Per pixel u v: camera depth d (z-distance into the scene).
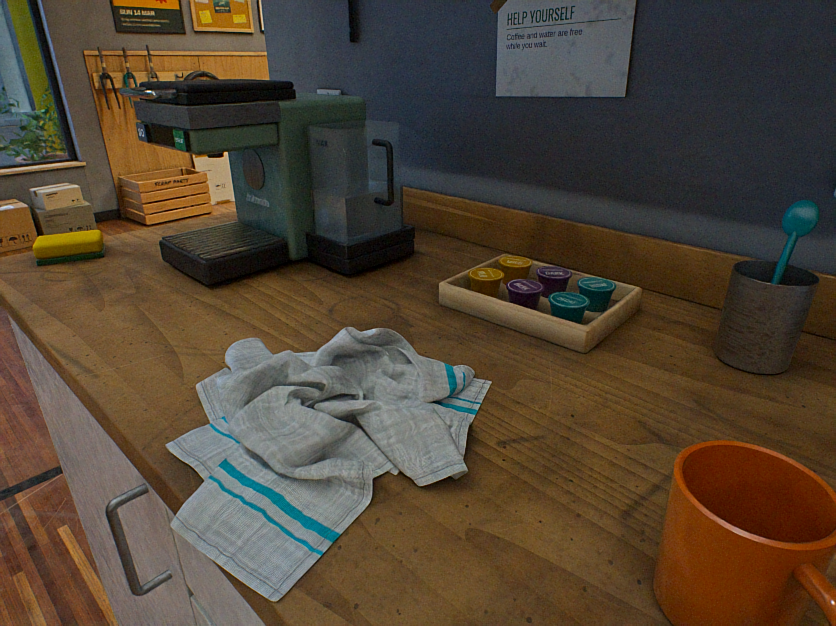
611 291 0.632
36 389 0.916
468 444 0.438
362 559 0.337
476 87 0.833
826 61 0.540
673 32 0.625
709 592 0.267
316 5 1.023
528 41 0.748
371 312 0.667
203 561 0.463
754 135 0.601
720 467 0.309
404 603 0.310
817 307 0.598
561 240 0.797
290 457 0.390
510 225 0.852
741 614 0.262
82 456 0.778
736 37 0.585
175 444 0.427
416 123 0.939
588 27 0.687
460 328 0.627
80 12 3.912
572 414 0.474
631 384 0.518
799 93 0.562
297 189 0.776
